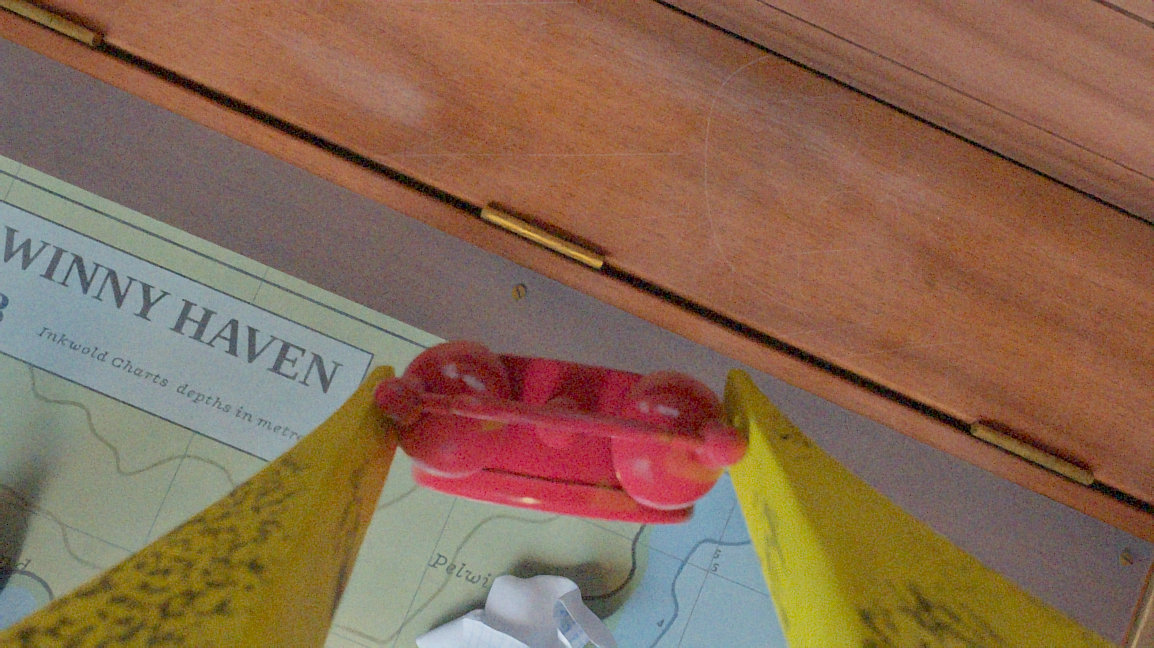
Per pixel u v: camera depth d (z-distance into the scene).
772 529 0.116
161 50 0.377
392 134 0.381
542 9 0.388
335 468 0.112
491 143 0.383
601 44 0.388
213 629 0.080
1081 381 0.392
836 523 0.101
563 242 0.377
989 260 0.393
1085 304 0.394
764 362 0.384
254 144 0.377
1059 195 0.396
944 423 0.389
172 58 0.377
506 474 0.138
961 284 0.391
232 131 0.377
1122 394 0.393
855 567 0.092
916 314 0.389
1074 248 0.395
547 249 0.383
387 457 0.142
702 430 0.131
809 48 0.380
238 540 0.094
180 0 0.379
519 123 0.384
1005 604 0.086
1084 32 0.292
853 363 0.386
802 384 0.385
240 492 0.105
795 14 0.358
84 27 0.371
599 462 0.139
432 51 0.384
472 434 0.132
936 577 0.090
